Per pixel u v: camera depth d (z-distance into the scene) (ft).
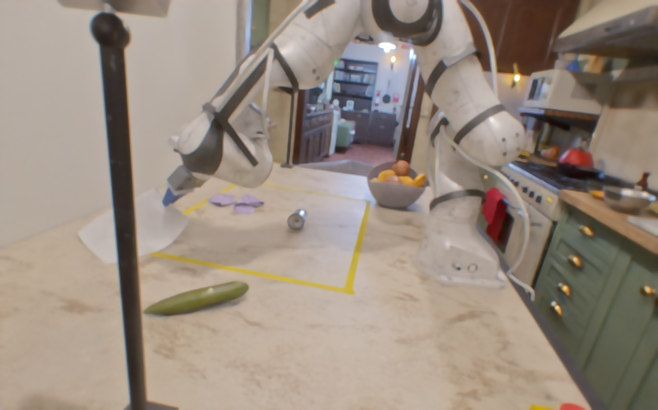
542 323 2.377
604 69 8.448
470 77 2.284
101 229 2.759
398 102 29.896
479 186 2.654
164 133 4.033
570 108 8.065
